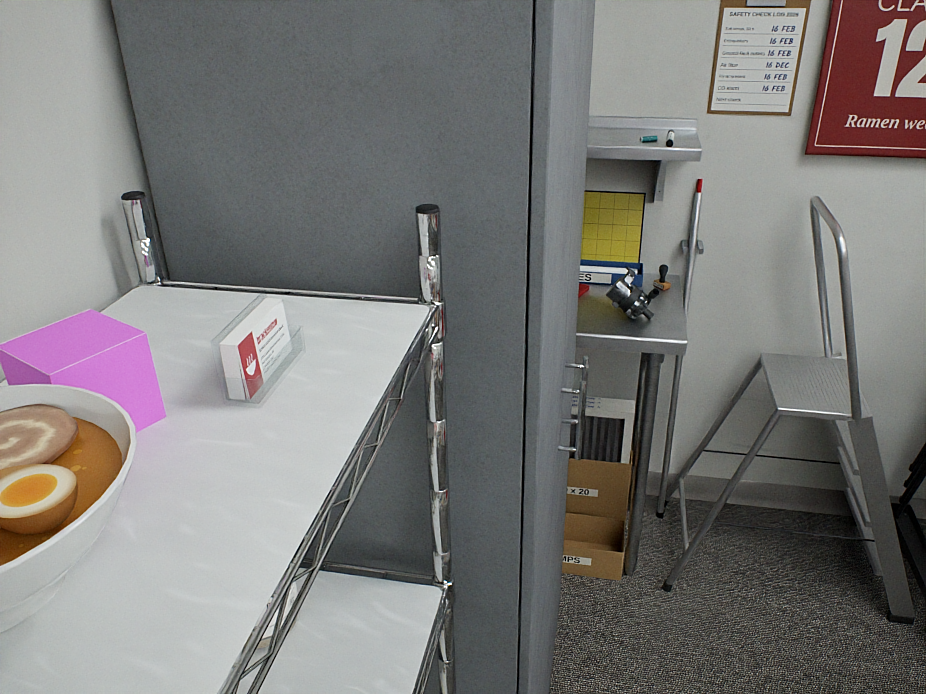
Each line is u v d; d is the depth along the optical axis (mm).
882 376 2445
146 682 388
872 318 2363
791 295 2379
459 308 870
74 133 769
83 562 464
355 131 796
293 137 812
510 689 1162
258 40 771
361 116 787
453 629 1031
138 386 578
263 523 494
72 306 787
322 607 947
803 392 2159
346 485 1031
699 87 2148
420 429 962
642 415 2175
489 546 1032
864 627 2264
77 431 464
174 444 573
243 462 552
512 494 982
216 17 768
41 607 432
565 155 1007
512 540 1019
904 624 2271
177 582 449
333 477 535
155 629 418
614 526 2547
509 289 847
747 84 2116
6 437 454
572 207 1269
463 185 801
